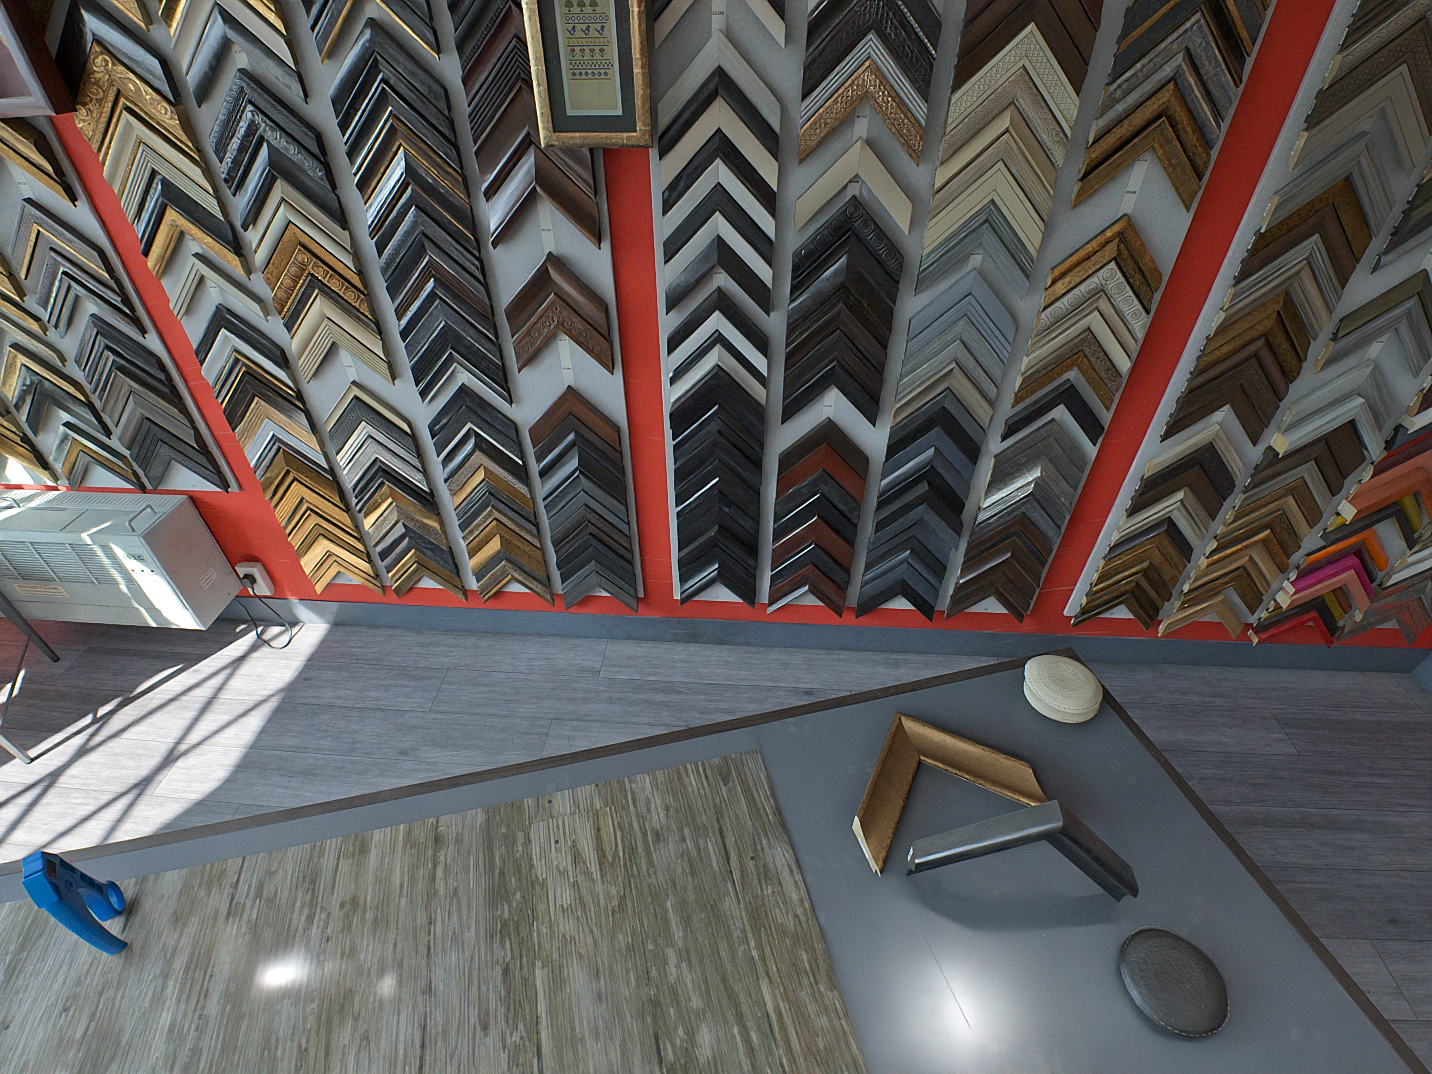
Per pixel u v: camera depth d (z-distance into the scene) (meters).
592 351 1.469
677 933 0.661
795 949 0.649
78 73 1.179
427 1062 0.577
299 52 1.163
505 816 0.758
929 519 1.661
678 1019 0.604
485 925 0.667
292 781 1.727
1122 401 1.493
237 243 1.379
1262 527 1.645
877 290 1.349
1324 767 1.734
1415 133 1.098
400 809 0.766
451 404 1.581
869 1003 0.614
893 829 0.727
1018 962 0.639
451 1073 0.571
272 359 1.541
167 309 1.507
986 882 0.699
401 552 1.900
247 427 1.661
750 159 1.215
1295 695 1.920
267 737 1.831
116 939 0.633
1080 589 1.841
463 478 1.717
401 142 1.233
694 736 0.843
